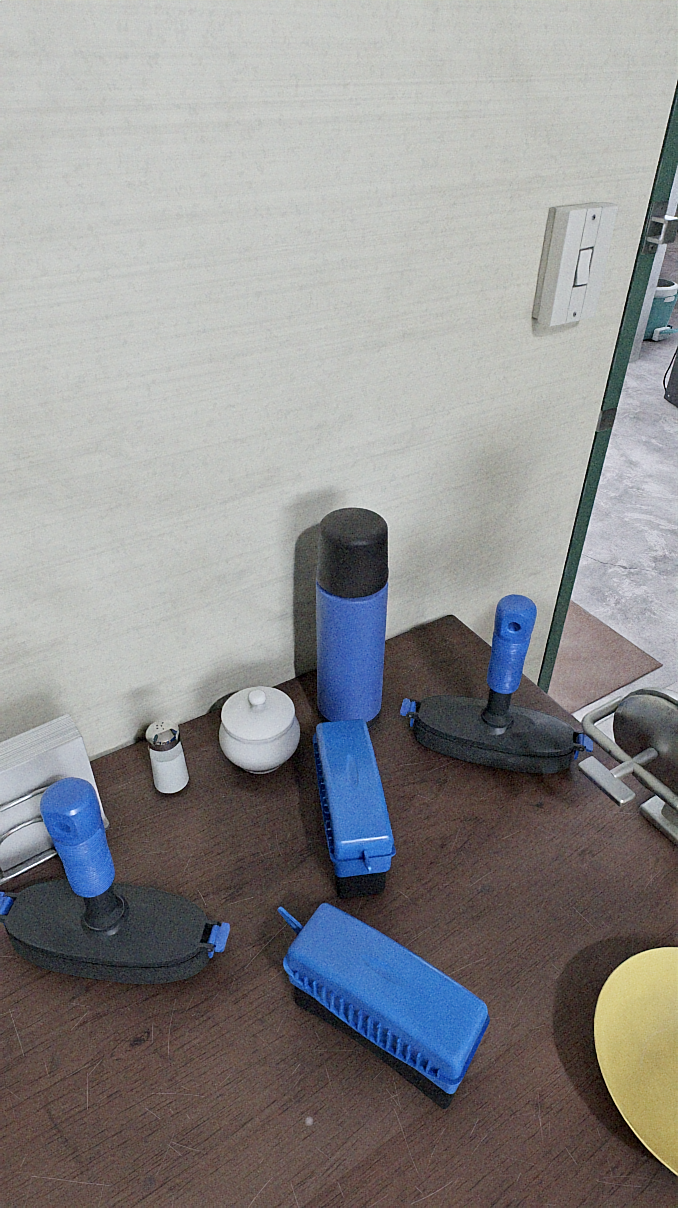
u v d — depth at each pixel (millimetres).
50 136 526
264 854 745
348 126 633
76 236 566
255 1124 563
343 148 641
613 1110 575
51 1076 586
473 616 1106
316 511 835
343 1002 566
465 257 766
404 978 556
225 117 579
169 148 569
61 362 607
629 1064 589
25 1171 539
